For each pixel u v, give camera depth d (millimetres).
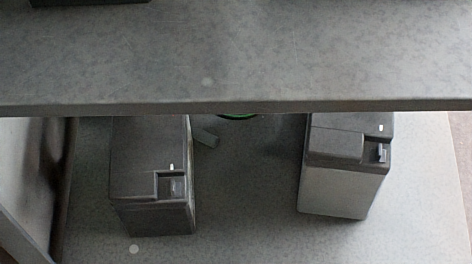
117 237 642
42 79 306
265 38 316
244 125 705
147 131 583
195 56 311
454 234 636
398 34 316
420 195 659
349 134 539
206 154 688
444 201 654
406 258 624
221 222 648
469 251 626
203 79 304
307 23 320
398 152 685
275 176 673
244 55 311
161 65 309
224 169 678
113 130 584
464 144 845
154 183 557
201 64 308
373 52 310
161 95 300
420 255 626
